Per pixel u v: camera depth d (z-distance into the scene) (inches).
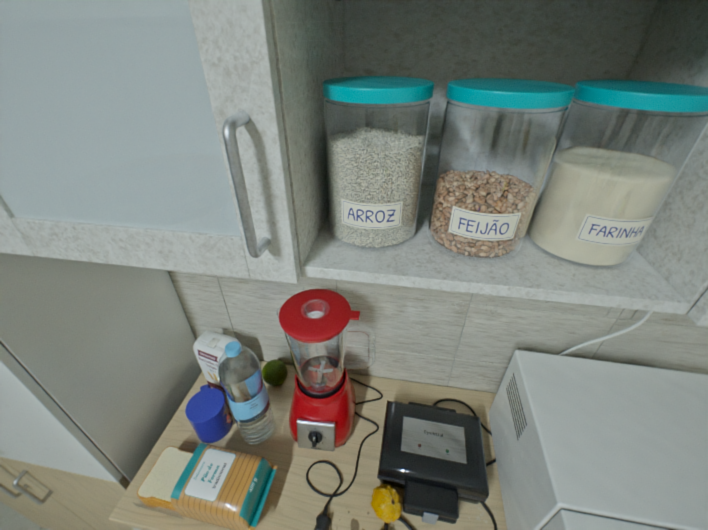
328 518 26.39
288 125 12.17
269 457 30.96
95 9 11.51
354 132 16.99
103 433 27.90
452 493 26.28
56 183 19.82
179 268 16.11
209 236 14.65
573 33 17.90
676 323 27.66
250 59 10.28
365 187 14.95
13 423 25.83
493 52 18.98
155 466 28.51
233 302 35.30
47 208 19.45
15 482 32.10
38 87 18.34
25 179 18.15
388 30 19.21
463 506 27.65
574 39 18.03
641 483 19.69
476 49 19.03
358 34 19.57
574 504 18.84
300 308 26.42
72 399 24.83
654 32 16.76
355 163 14.51
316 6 14.11
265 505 27.76
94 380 26.59
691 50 14.38
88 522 42.18
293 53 11.98
